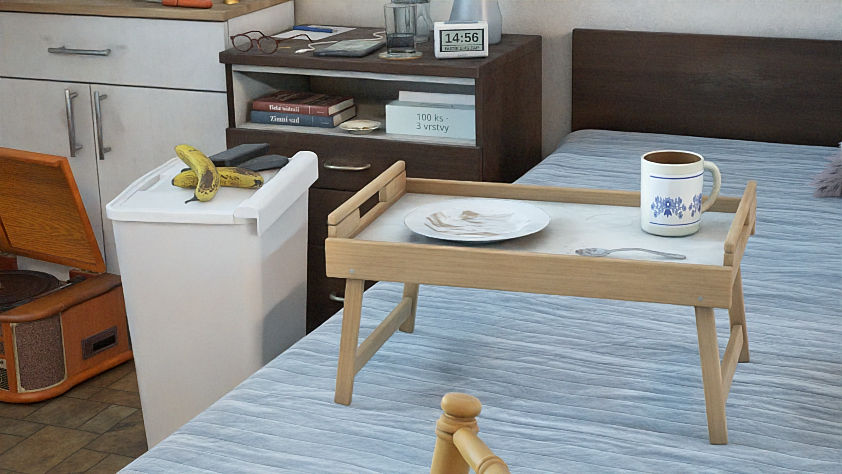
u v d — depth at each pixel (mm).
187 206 2696
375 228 1972
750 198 1904
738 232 1768
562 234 1929
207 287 2697
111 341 3455
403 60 3164
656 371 2025
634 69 3348
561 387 1980
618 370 2032
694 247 1864
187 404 2791
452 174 3175
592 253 1840
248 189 2797
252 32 3488
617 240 1899
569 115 3480
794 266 2423
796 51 3195
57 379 3311
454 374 2031
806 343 2111
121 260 2717
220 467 1773
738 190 2880
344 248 1858
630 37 3331
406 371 2045
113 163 3598
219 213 2635
